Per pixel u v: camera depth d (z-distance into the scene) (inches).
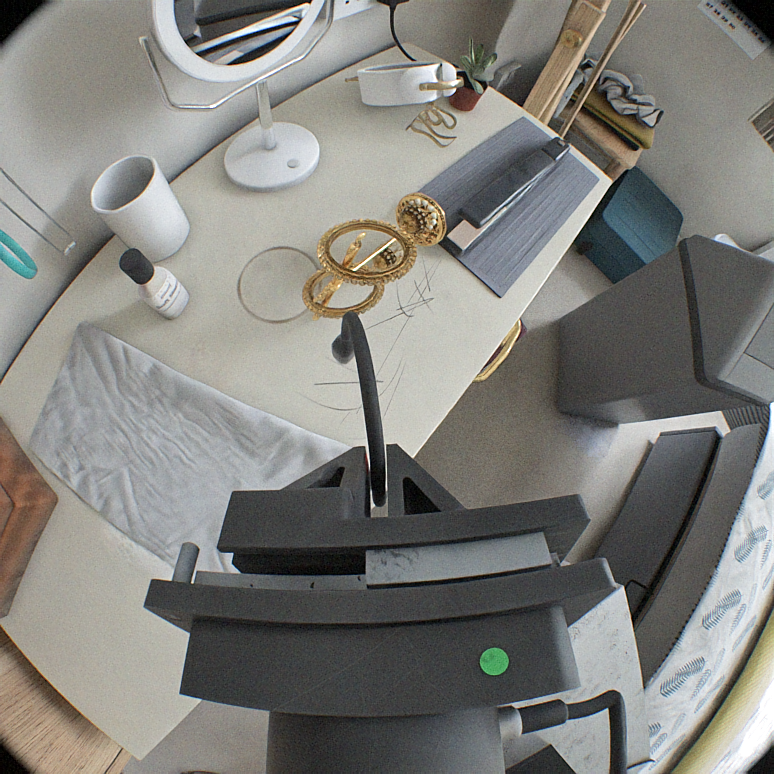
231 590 2.59
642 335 31.80
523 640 2.25
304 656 2.30
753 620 20.42
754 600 20.32
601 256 49.97
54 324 12.28
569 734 12.45
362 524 3.04
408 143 16.16
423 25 18.09
